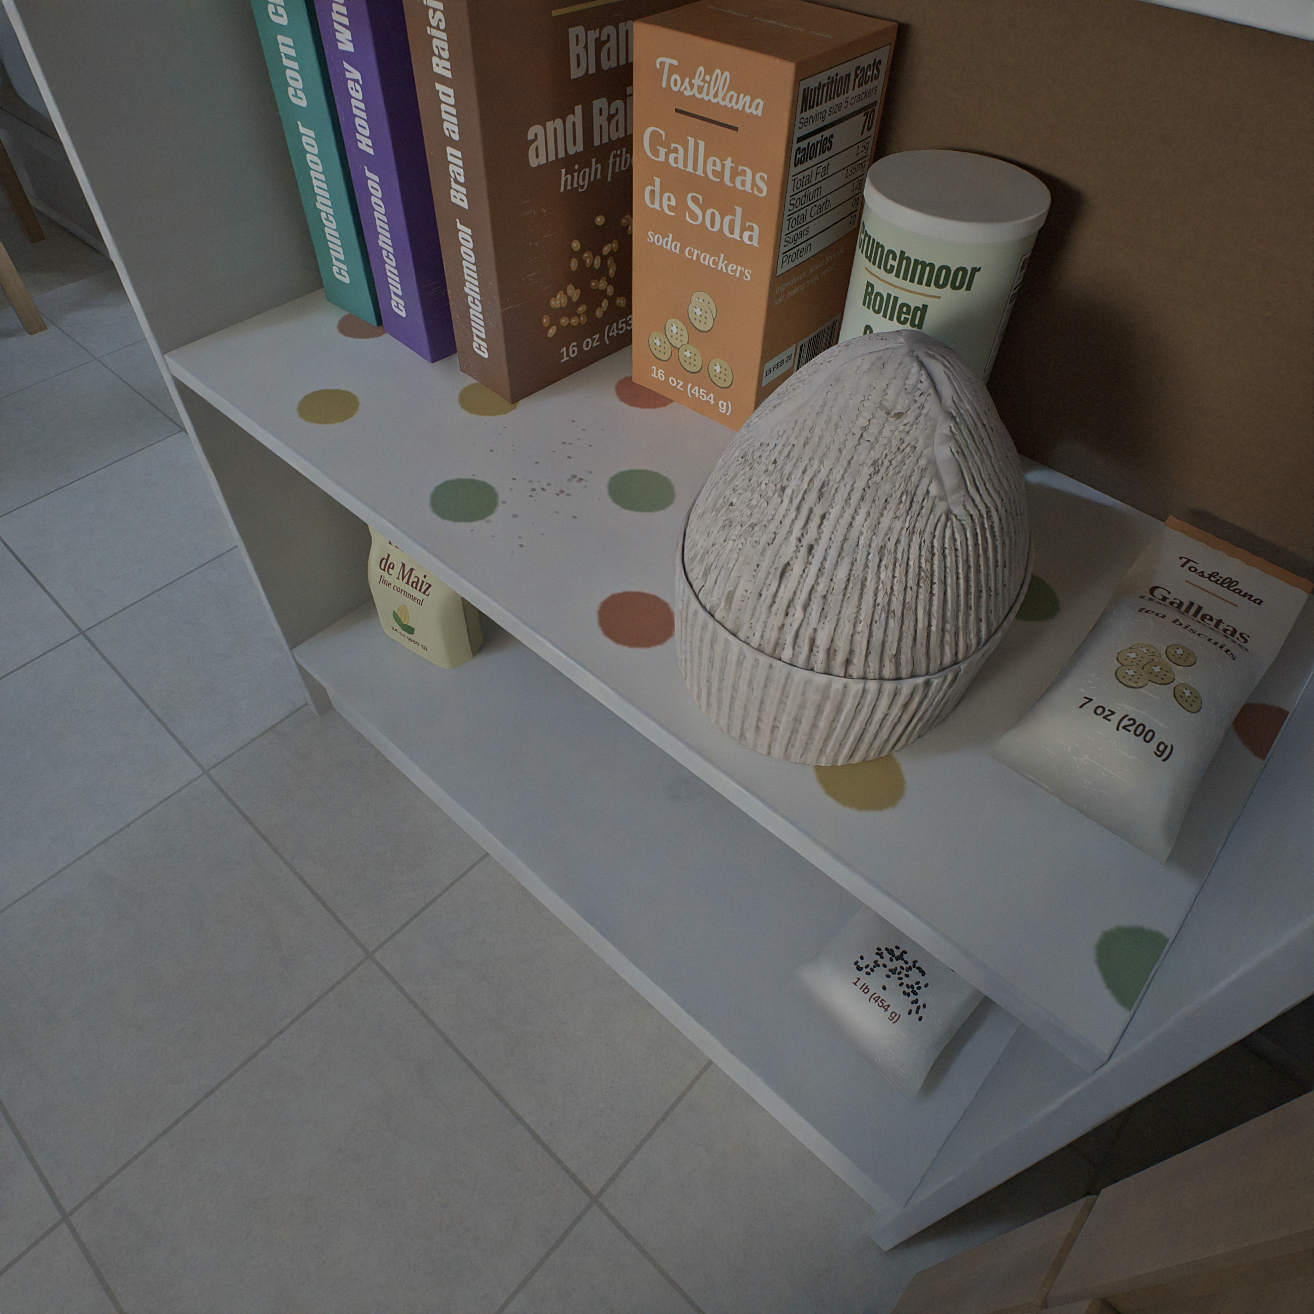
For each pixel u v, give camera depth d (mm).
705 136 503
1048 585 533
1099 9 444
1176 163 460
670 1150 749
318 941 861
